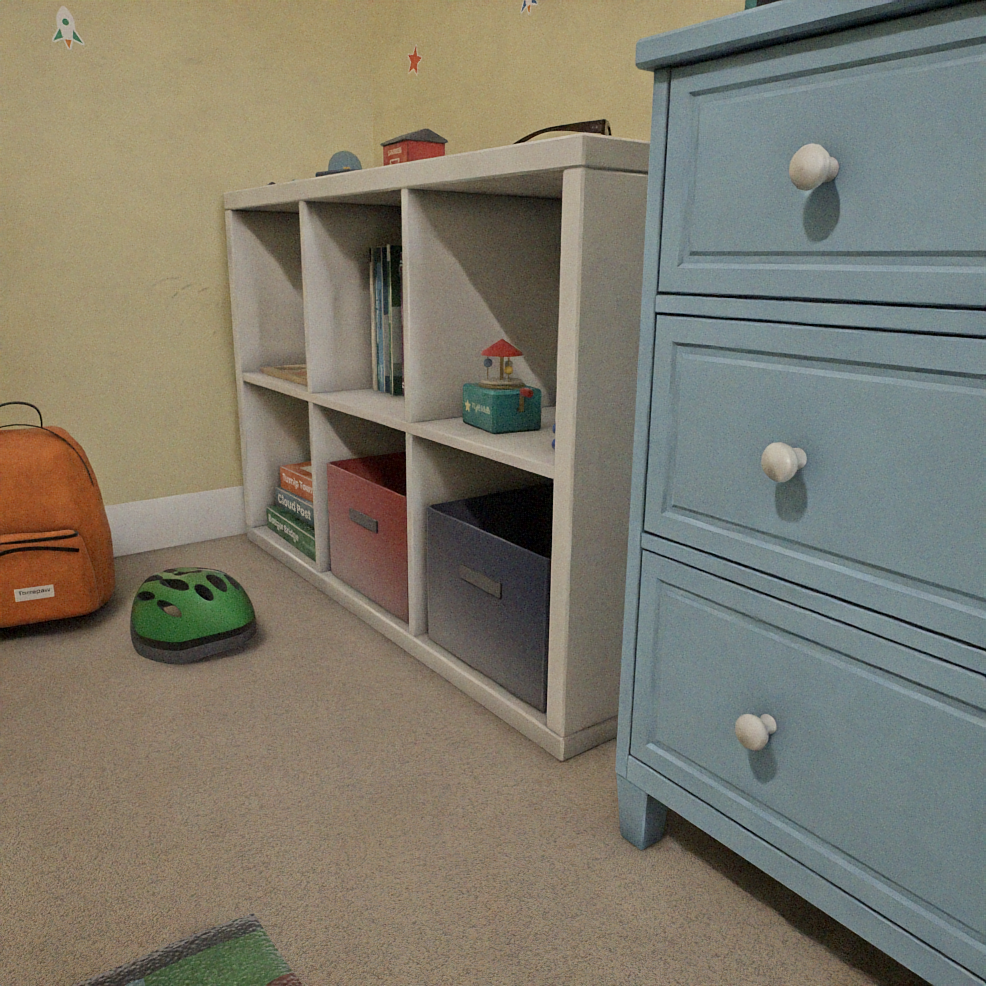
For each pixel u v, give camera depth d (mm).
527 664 1118
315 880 857
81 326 1658
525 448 1088
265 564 1746
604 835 930
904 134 566
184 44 1657
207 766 1048
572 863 886
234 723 1146
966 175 539
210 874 864
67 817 949
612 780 1030
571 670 1037
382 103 1878
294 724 1146
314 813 962
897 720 634
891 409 602
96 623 1454
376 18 1846
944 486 580
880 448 613
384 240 1534
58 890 839
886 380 603
